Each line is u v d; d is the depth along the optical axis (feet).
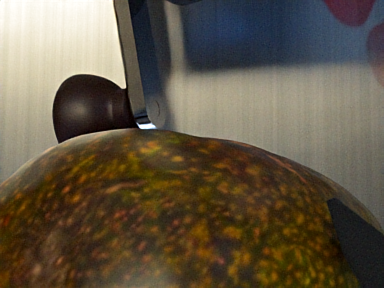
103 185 0.325
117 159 0.339
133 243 0.301
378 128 0.700
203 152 0.354
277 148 0.692
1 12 0.691
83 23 0.695
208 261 0.298
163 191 0.319
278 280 0.308
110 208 0.315
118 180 0.326
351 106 0.701
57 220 0.319
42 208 0.327
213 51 0.699
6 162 0.676
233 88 0.696
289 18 0.707
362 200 0.691
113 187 0.323
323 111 0.698
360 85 0.703
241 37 0.702
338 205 0.326
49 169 0.349
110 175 0.329
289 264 0.315
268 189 0.341
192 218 0.309
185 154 0.347
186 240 0.302
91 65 0.691
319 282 0.322
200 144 0.363
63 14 0.695
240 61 0.699
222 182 0.331
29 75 0.686
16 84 0.685
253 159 0.366
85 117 0.590
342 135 0.697
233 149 0.369
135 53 0.590
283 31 0.705
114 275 0.294
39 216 0.324
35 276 0.306
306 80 0.701
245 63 0.699
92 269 0.298
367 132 0.699
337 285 0.330
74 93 0.598
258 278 0.303
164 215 0.310
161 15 0.700
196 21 0.701
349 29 0.709
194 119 0.690
